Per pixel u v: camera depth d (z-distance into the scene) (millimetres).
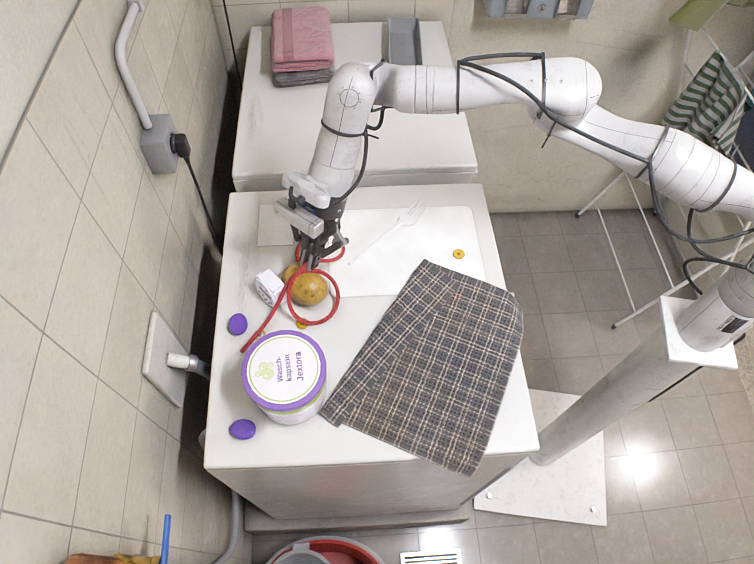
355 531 1683
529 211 2390
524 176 2177
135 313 847
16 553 486
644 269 2231
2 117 514
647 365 1043
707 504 1717
